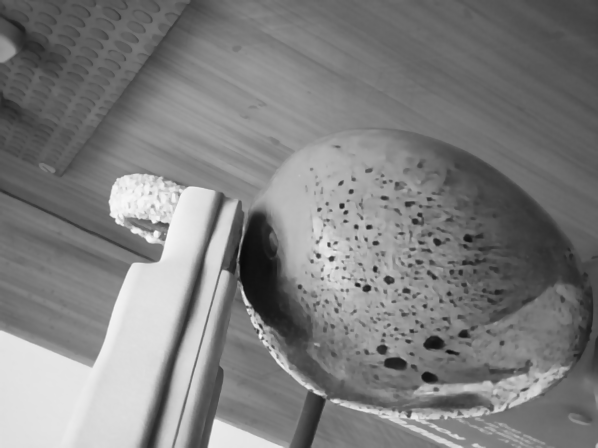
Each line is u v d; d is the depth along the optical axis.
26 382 0.509
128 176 0.390
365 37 0.235
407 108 0.261
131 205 0.383
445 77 0.239
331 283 0.147
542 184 0.276
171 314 0.131
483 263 0.147
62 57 0.300
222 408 0.523
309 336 0.151
